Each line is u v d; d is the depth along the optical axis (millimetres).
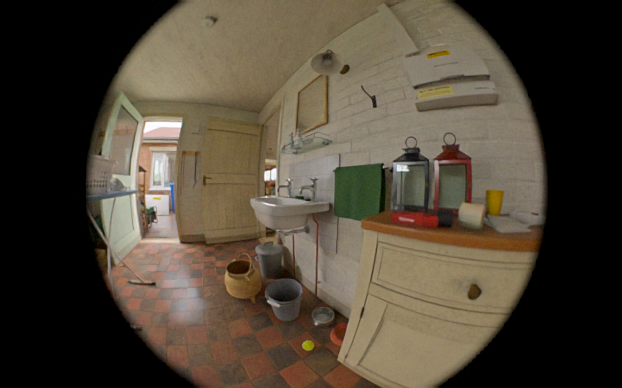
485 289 82
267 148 4726
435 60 248
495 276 74
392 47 449
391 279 258
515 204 136
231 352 311
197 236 1627
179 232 1411
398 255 255
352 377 236
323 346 470
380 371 182
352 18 531
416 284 209
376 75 570
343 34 698
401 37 353
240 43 717
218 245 1672
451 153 281
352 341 310
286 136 1329
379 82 563
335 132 828
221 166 1771
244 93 1581
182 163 1467
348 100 733
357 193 597
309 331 589
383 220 300
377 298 276
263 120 2011
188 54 567
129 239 620
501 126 162
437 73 263
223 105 1771
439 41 240
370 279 302
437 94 308
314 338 532
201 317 470
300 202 903
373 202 545
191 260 1101
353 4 389
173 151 2996
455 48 170
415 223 242
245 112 2084
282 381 210
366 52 583
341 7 434
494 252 91
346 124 757
